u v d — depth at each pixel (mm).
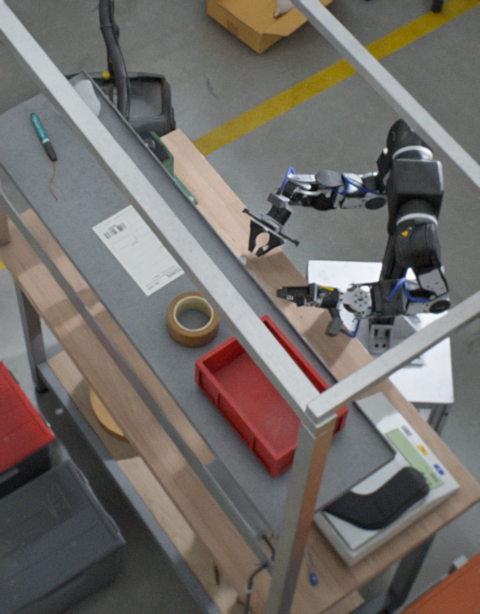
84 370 3364
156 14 5199
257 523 2861
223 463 2674
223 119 4920
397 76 5050
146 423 3286
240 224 3616
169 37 5135
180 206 3014
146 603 3919
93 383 3344
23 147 3096
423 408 3821
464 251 4622
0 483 3848
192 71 5044
